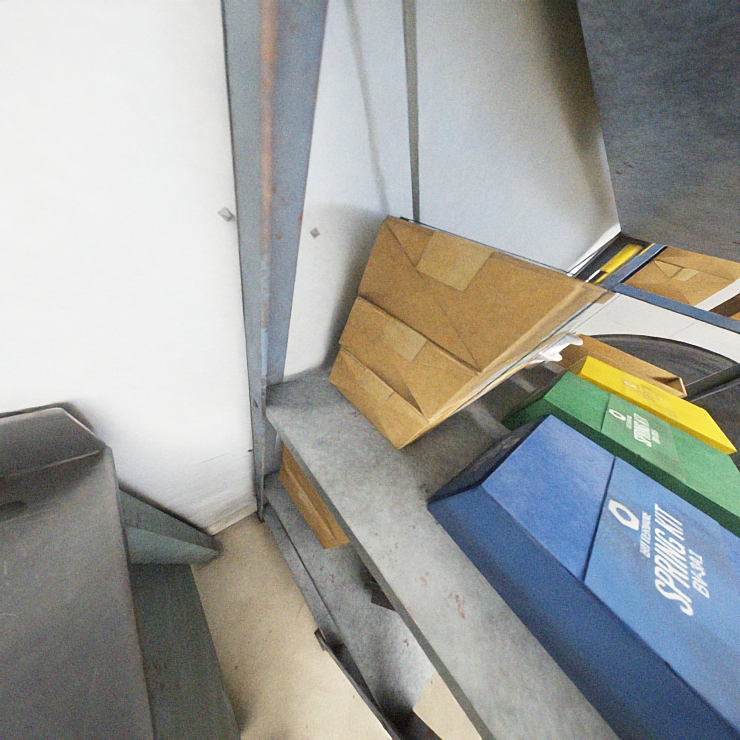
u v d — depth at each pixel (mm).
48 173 96
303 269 196
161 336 174
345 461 199
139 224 122
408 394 186
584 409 265
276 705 536
